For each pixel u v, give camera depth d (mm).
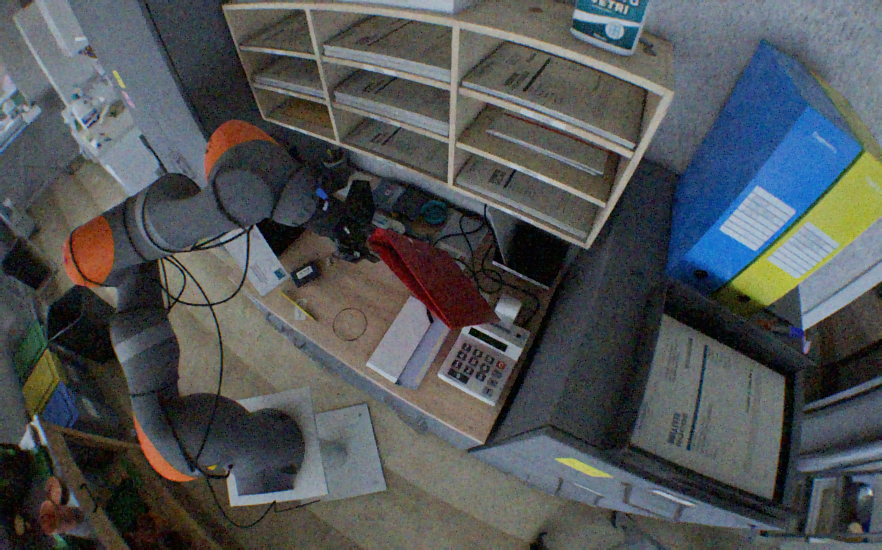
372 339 924
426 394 848
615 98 511
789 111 242
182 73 603
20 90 1869
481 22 420
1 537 356
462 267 1023
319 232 580
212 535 1200
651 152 651
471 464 1483
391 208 1124
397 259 712
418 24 629
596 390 413
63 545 446
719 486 279
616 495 546
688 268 463
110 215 425
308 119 848
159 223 440
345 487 1396
